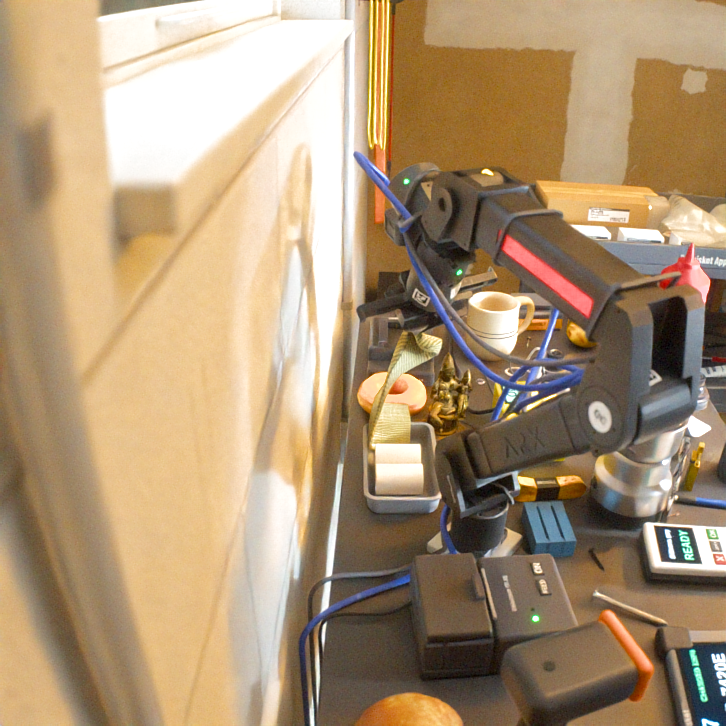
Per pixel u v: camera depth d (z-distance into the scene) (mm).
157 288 287
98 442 229
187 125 317
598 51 2342
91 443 172
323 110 921
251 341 497
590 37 2321
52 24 176
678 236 1522
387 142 2529
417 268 755
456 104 2456
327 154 1004
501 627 660
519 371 759
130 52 505
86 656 214
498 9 2294
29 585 178
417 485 897
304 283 795
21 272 142
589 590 776
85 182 210
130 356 259
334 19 1111
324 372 1087
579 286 558
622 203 1665
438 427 1028
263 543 567
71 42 189
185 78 465
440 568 719
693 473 914
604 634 535
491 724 627
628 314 497
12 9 120
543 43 2341
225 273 409
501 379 733
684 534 814
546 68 2381
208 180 274
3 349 151
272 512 611
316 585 783
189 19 573
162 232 242
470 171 674
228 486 434
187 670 337
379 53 1620
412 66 2399
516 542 828
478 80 2413
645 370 515
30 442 162
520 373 760
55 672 190
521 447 671
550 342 1298
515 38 2338
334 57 1044
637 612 735
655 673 671
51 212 145
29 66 128
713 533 812
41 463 164
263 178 516
